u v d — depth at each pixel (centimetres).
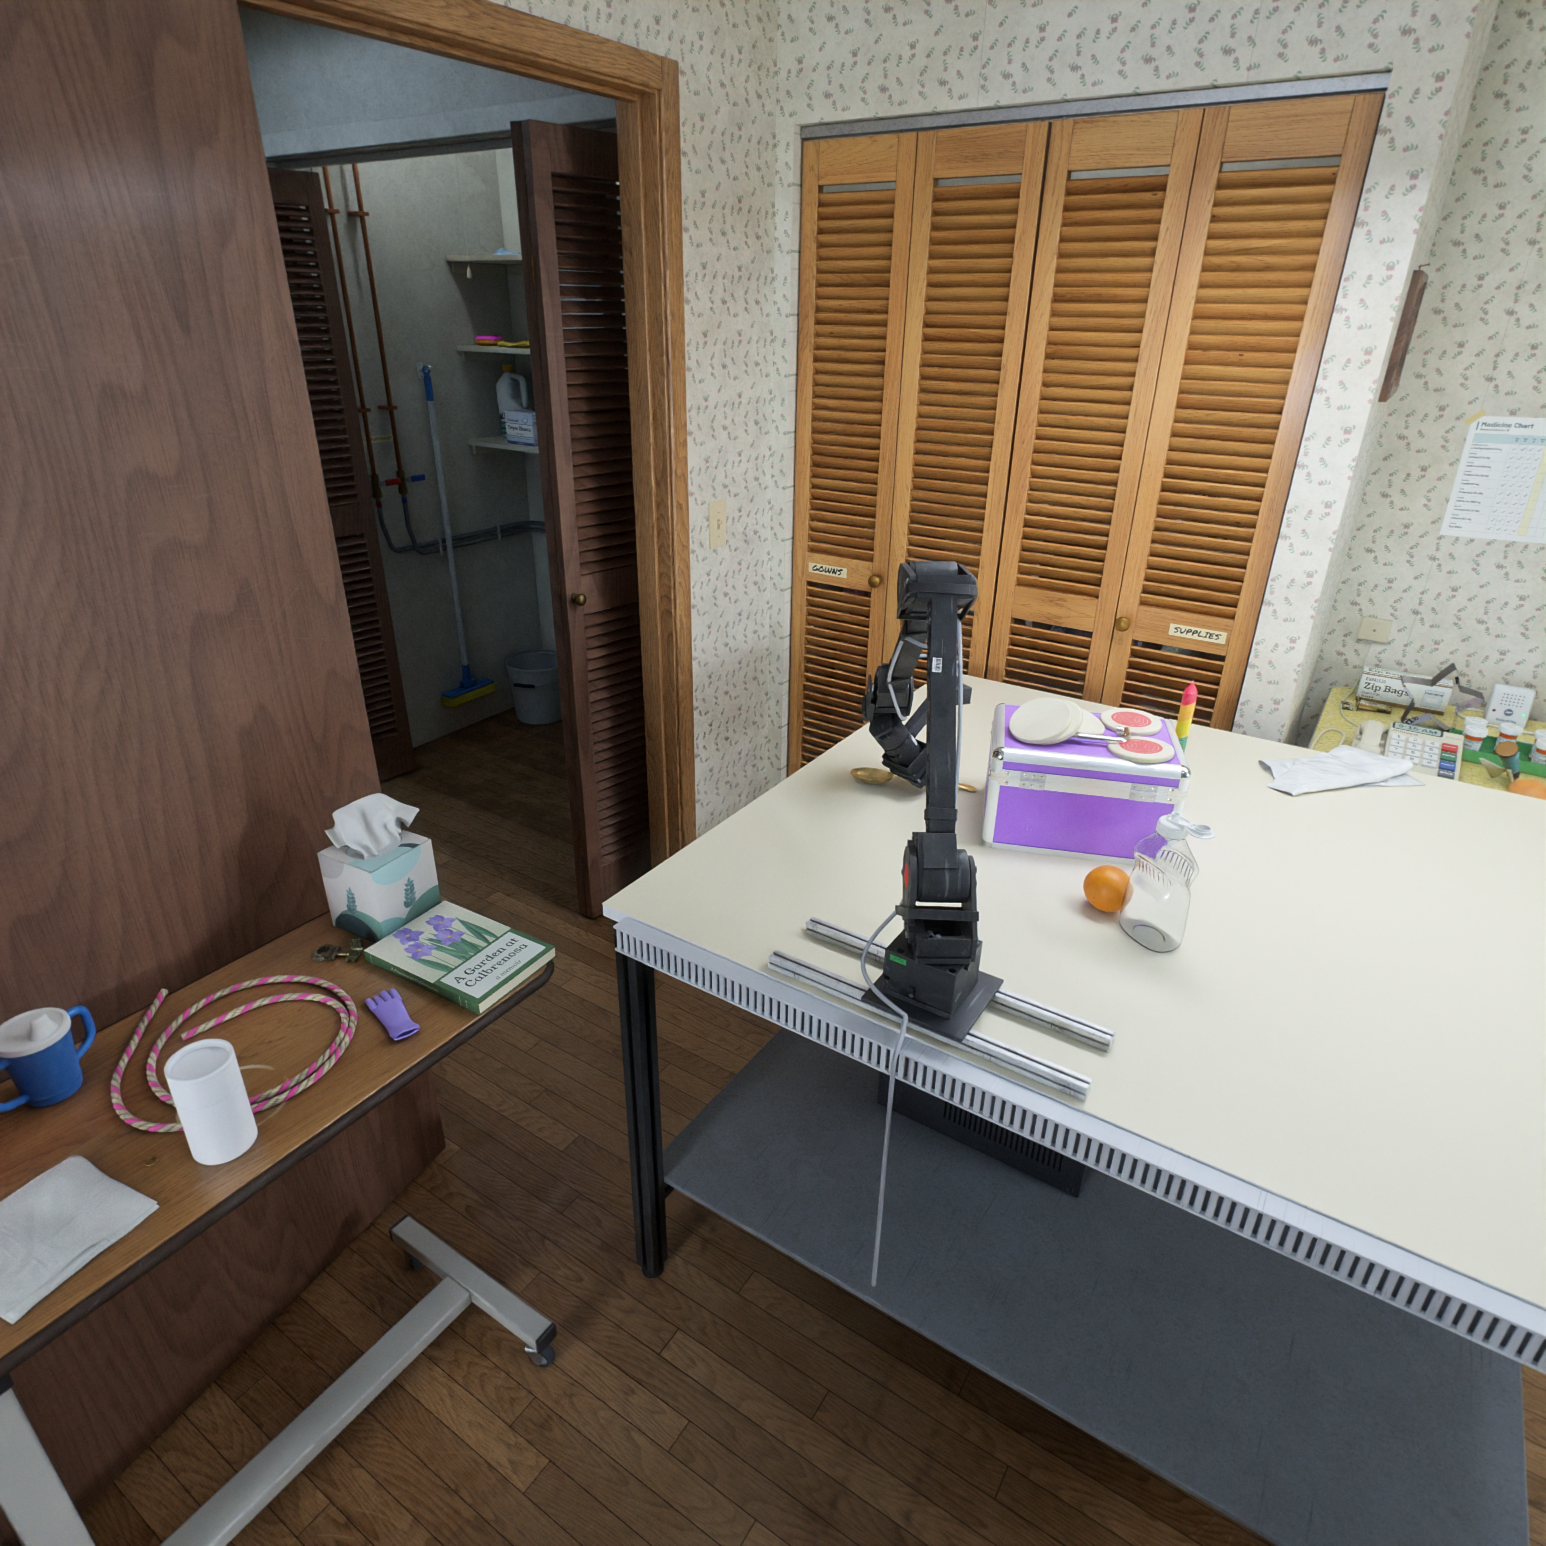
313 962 137.0
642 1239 177.4
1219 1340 147.0
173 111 116.3
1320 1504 127.0
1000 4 191.0
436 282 348.9
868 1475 150.7
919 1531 143.9
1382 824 171.2
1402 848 163.6
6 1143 107.2
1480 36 178.8
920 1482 149.9
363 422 334.4
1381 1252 93.6
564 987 256.9
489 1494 147.6
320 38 259.1
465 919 143.9
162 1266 147.4
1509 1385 141.4
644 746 278.9
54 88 104.9
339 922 143.8
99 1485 145.0
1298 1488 128.7
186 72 116.8
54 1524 111.2
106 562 119.6
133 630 124.3
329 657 153.1
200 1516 135.2
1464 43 157.0
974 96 199.3
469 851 319.7
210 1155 104.1
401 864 139.5
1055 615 232.3
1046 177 200.0
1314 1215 97.3
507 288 375.1
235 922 147.0
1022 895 149.1
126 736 126.2
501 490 397.4
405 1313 173.8
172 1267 149.1
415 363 350.0
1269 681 208.0
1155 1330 148.3
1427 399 231.1
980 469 231.3
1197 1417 136.7
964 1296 153.0
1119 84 184.8
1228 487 202.1
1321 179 176.7
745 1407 159.7
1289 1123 107.9
